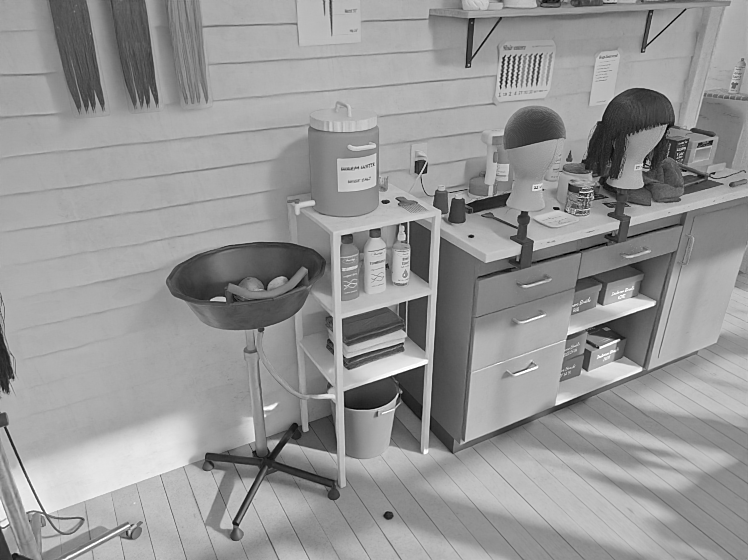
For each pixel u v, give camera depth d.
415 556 1.933
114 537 1.931
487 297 1.986
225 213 1.974
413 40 2.056
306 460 2.312
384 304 1.943
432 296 2.030
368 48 1.987
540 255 2.060
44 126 1.633
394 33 2.015
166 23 1.671
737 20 4.429
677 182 2.278
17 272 1.745
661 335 2.611
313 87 1.947
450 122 2.264
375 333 2.078
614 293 2.499
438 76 2.156
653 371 2.838
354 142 1.741
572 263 2.129
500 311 2.045
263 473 2.129
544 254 2.067
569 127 2.573
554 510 2.100
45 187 1.687
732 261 2.644
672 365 2.882
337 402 2.016
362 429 2.226
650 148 1.951
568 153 2.630
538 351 2.236
